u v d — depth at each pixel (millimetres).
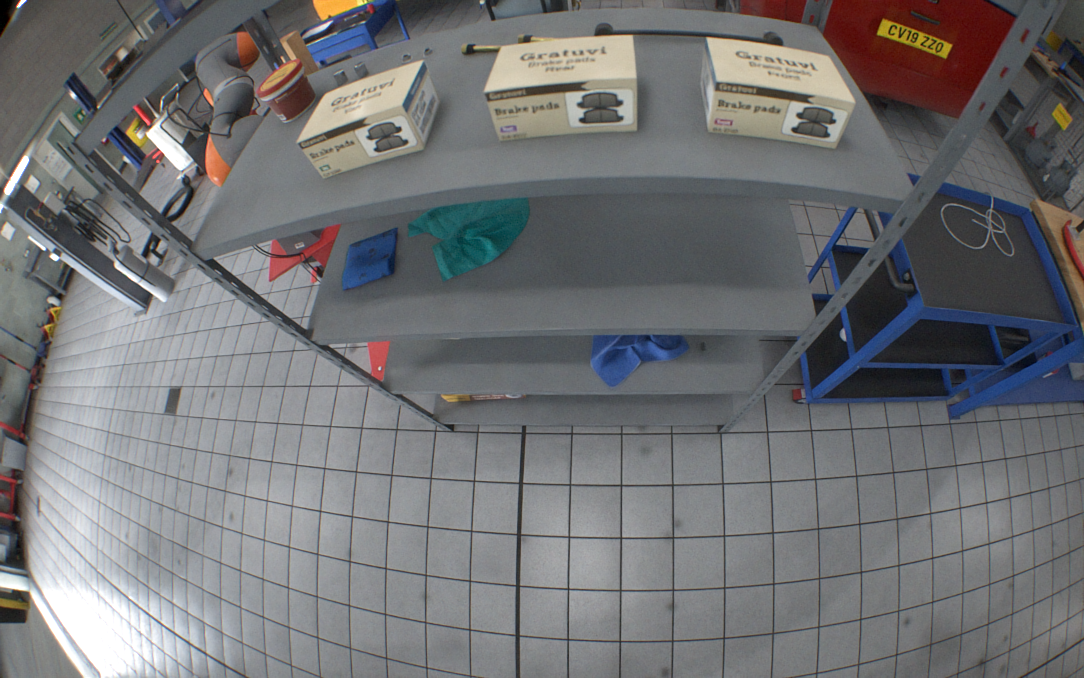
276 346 1850
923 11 1270
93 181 3027
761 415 1639
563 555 1498
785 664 1317
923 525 1447
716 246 841
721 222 862
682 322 787
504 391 1161
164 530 1511
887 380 1514
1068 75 1396
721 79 376
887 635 1312
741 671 1322
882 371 1527
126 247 1560
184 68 4353
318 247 1044
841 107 379
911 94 1826
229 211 476
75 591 1256
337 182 461
